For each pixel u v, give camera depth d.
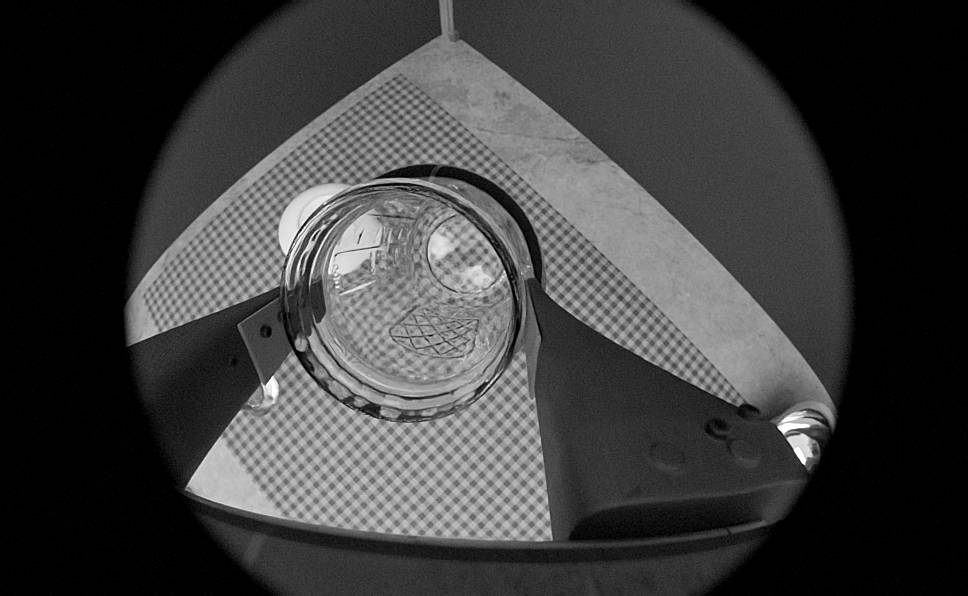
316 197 0.430
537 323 0.079
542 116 0.609
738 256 0.521
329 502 0.461
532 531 0.467
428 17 0.582
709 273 0.562
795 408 0.432
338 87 0.571
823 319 0.448
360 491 0.467
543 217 0.566
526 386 0.509
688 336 0.537
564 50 0.486
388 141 0.583
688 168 0.480
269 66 0.438
